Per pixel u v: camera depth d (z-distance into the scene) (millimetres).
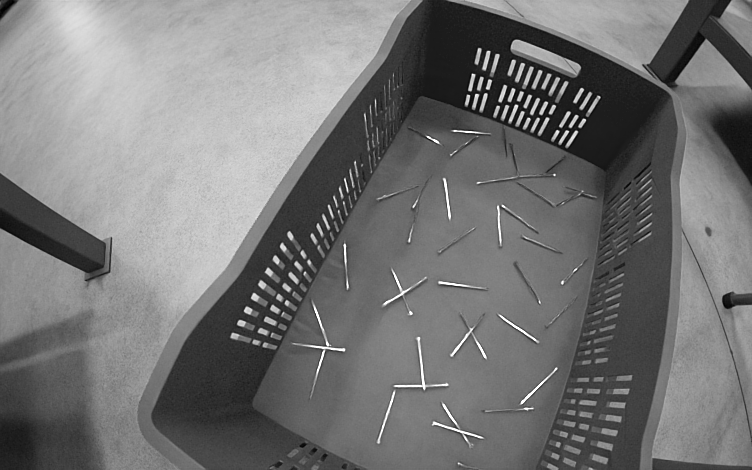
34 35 1050
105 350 397
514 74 432
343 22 688
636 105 362
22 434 318
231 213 487
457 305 413
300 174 288
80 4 1080
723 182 512
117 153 553
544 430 347
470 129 525
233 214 486
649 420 197
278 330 373
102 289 437
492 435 349
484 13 366
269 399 369
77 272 449
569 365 377
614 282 354
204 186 508
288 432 344
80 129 600
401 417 361
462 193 477
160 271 450
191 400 235
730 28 391
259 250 269
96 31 844
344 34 665
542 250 440
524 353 387
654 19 801
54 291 434
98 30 845
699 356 377
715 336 386
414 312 411
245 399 345
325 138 304
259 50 655
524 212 464
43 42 945
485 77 462
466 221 459
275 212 274
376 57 353
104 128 590
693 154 539
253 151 533
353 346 395
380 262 437
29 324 405
